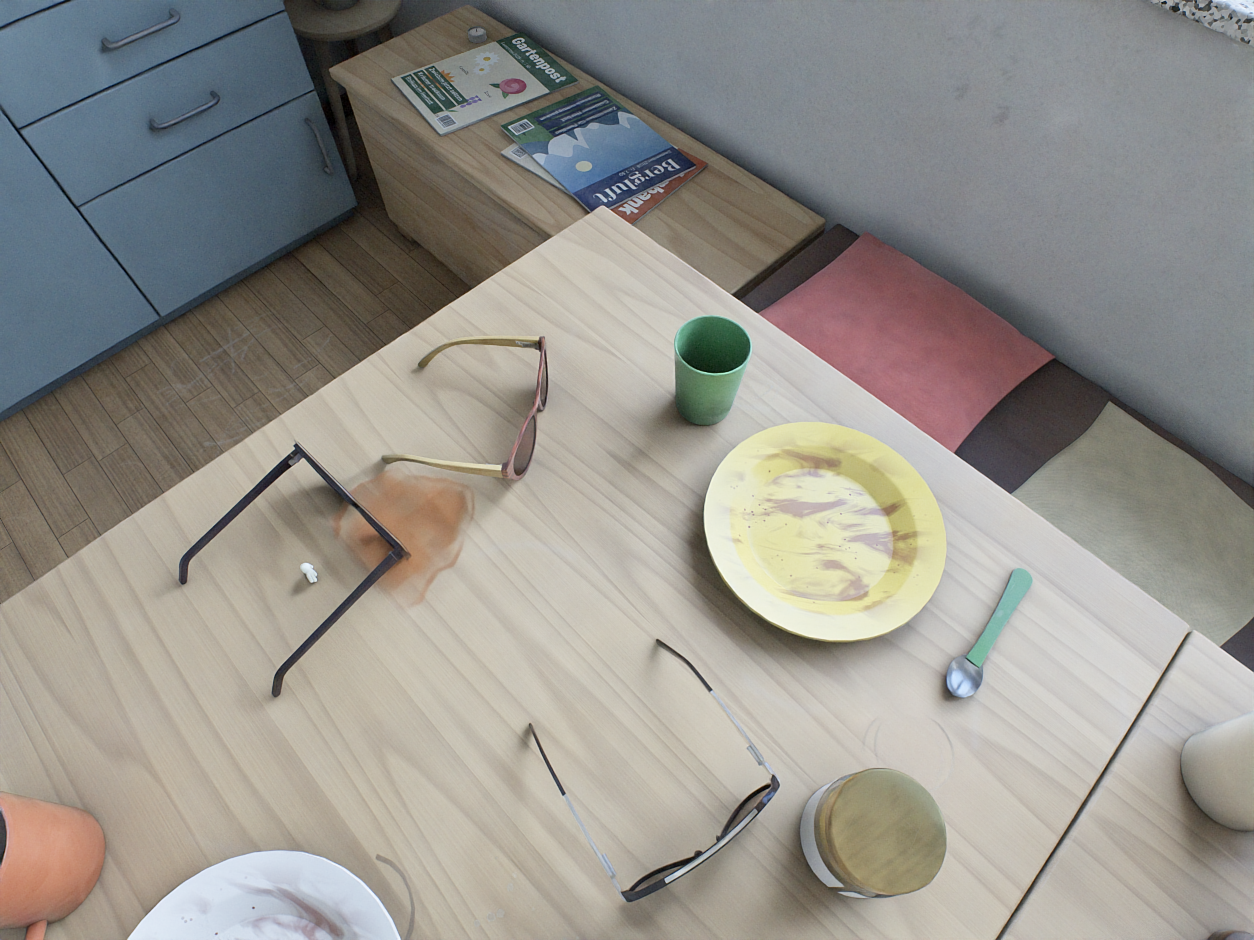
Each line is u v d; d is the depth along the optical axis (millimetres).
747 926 468
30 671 549
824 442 639
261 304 1739
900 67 1011
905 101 1038
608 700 543
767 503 624
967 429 987
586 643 565
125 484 1483
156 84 1319
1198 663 557
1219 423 984
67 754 518
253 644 562
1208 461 998
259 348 1669
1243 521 949
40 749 520
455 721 534
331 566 596
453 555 602
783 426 643
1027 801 507
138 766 515
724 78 1256
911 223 1161
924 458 653
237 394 1602
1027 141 946
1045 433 1021
